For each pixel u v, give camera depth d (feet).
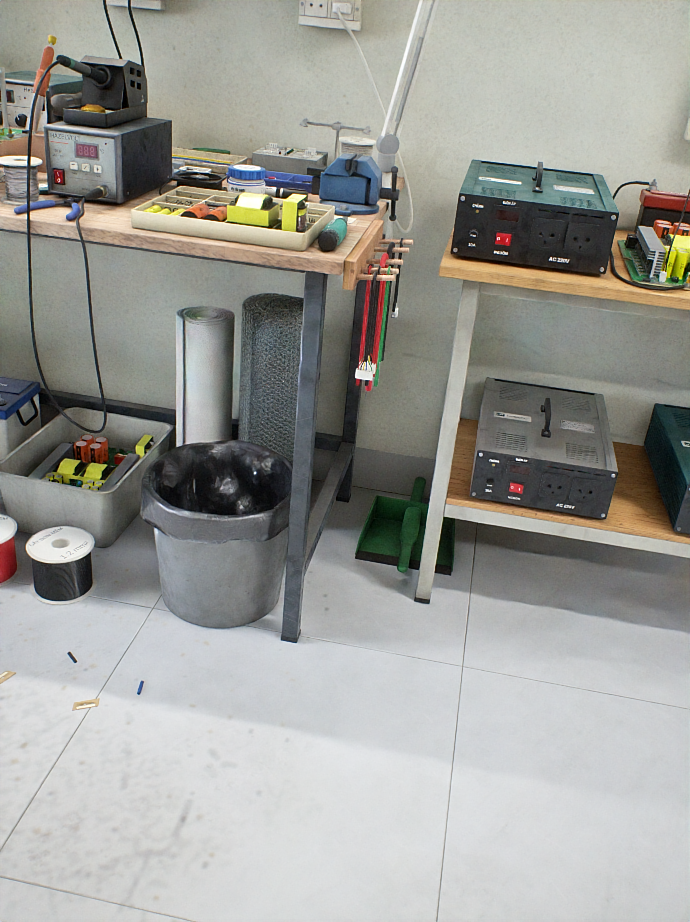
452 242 4.816
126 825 4.162
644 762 4.805
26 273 6.893
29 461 6.413
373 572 6.164
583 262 4.739
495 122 5.800
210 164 5.539
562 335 6.354
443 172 5.999
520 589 6.138
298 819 4.277
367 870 4.062
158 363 7.038
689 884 4.146
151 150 4.790
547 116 5.728
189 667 5.152
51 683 4.940
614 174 5.812
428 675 5.272
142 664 5.140
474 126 5.834
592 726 5.014
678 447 5.627
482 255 4.818
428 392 6.736
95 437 6.985
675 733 5.023
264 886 3.943
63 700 4.834
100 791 4.321
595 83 5.593
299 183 5.236
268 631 5.502
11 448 6.619
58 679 4.973
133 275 6.740
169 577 5.405
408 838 4.236
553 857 4.213
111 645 5.262
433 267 6.301
